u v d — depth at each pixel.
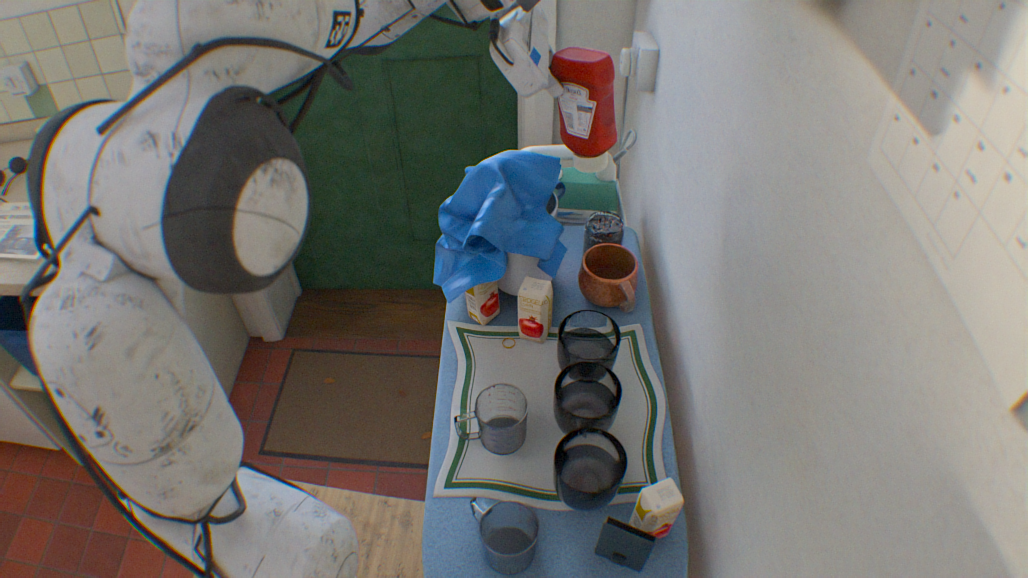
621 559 0.680
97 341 0.299
